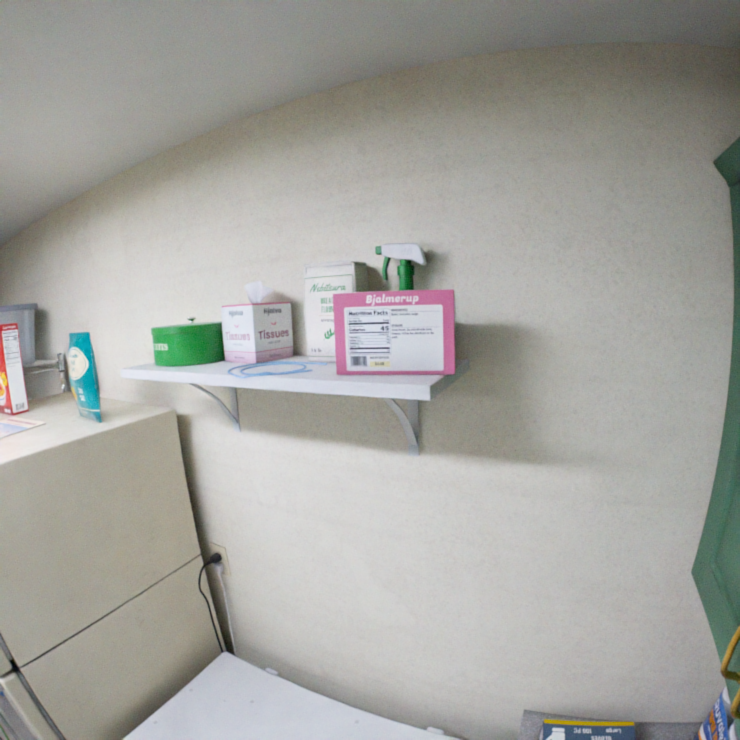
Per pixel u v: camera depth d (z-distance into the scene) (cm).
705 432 62.6
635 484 69.5
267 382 68.0
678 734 64.7
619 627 74.0
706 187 55.8
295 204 89.9
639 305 64.8
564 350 71.9
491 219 73.3
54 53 47.7
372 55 68.5
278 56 66.4
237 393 106.4
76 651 75.7
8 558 64.4
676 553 67.2
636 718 73.9
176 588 108.7
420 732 87.6
